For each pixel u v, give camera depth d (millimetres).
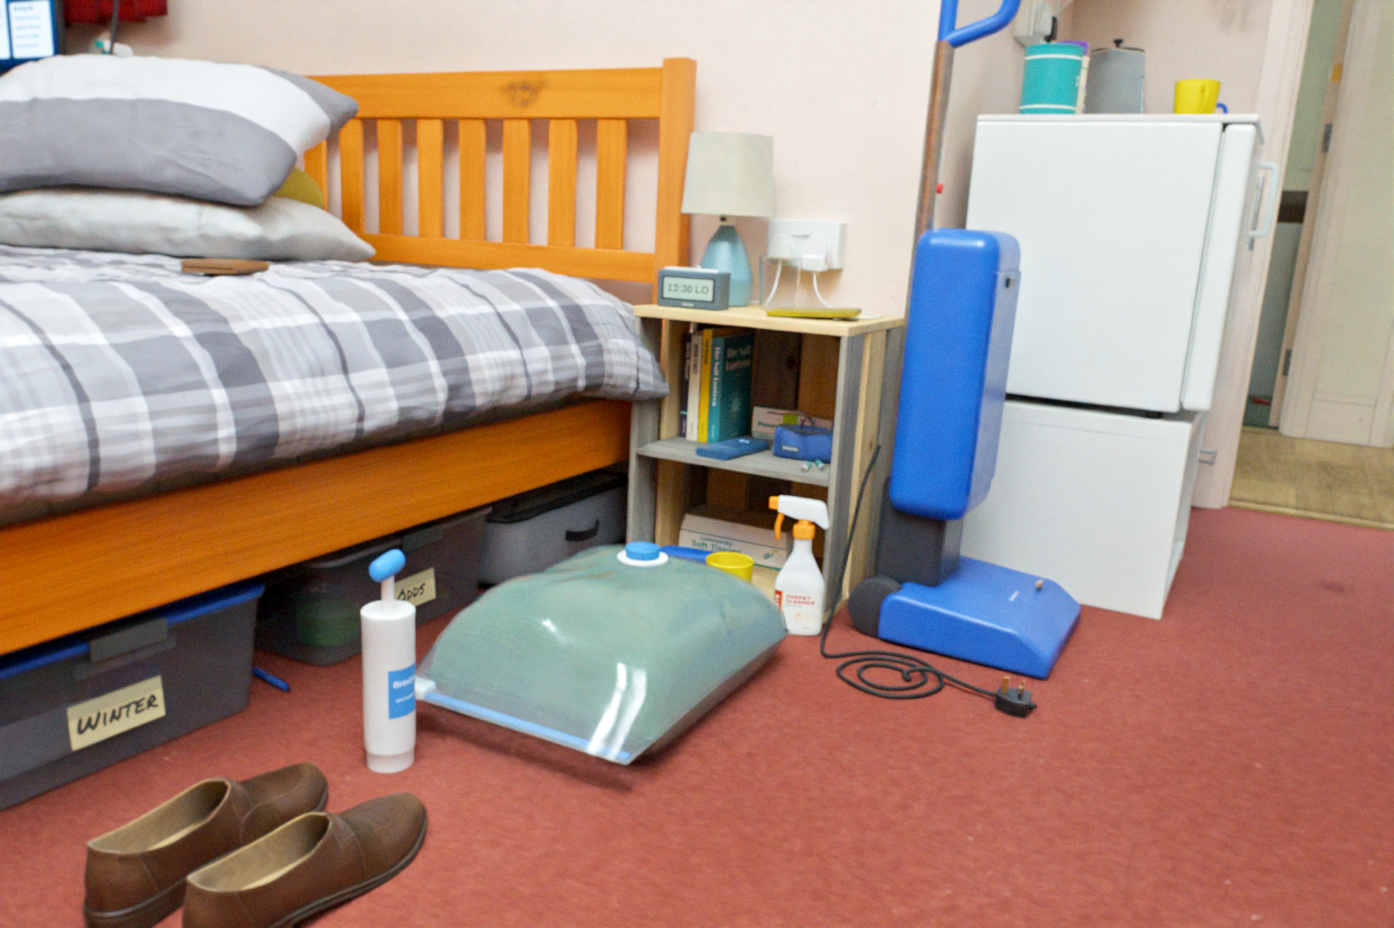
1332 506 2828
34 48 2757
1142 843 1190
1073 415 1914
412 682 1252
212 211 1938
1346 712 1558
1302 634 1867
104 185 2000
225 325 1188
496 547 1840
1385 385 3706
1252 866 1156
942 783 1297
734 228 1966
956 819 1219
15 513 1081
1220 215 1756
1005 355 1736
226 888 970
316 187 2349
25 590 1059
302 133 2015
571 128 2161
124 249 2000
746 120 2052
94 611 1127
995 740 1415
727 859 1120
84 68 2028
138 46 2845
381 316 1378
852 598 1752
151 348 1089
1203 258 1790
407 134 2458
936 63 1656
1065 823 1222
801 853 1137
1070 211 1866
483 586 1881
